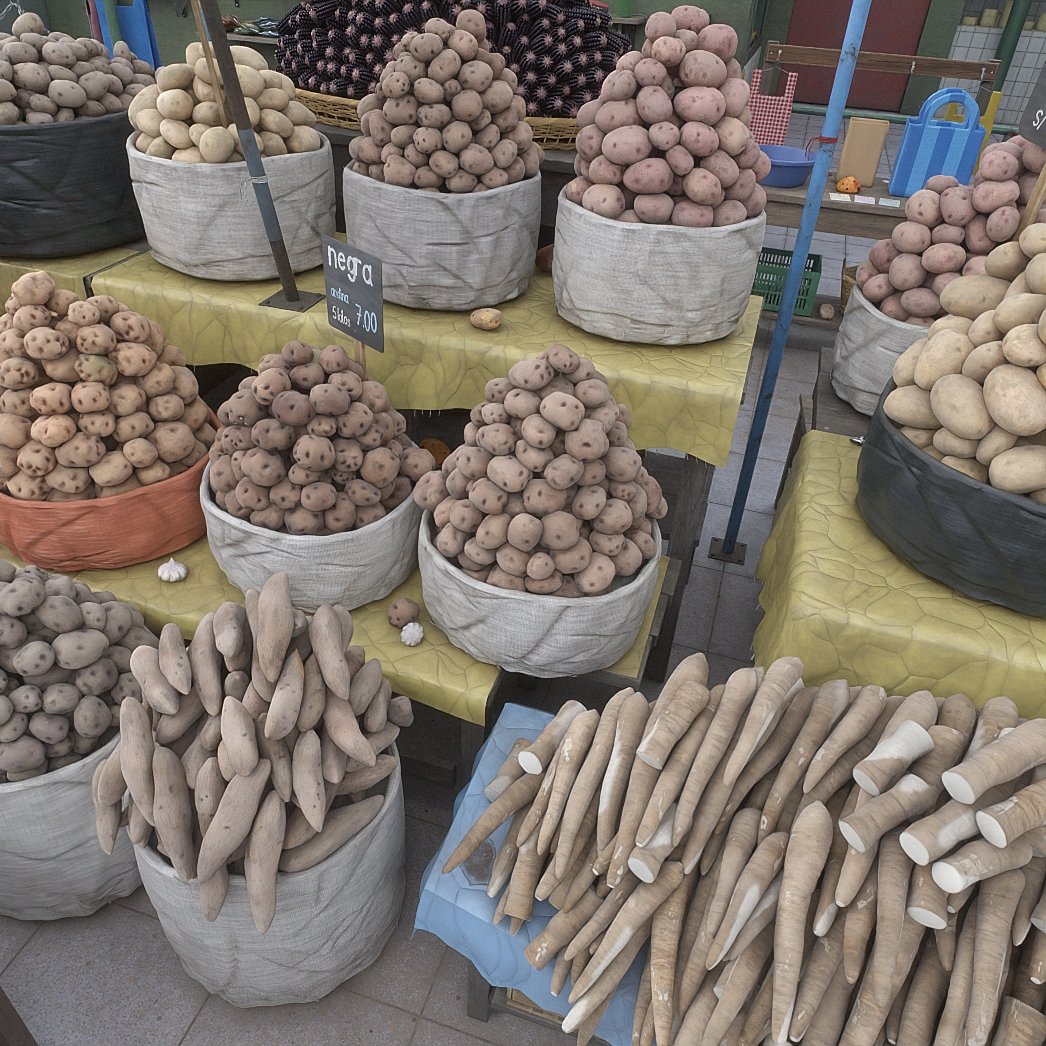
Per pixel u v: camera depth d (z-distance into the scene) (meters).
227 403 1.720
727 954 1.058
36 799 1.477
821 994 1.043
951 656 1.366
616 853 1.182
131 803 1.364
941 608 1.421
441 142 1.832
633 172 1.725
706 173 1.708
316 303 2.044
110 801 1.332
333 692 1.333
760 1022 1.073
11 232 2.120
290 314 2.001
